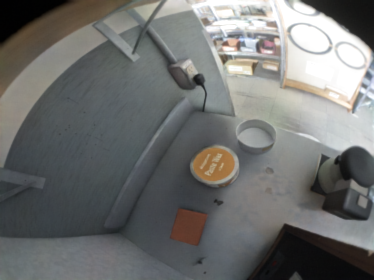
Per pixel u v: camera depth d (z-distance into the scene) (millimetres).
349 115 784
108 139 288
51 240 207
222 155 292
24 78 75
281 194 279
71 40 79
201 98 481
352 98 608
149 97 309
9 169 132
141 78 256
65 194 253
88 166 277
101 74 183
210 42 311
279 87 1180
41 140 168
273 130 282
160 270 295
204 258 305
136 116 314
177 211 345
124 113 283
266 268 206
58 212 249
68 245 227
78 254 219
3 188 128
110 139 292
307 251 121
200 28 231
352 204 117
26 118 124
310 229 233
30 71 74
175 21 164
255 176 310
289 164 285
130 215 408
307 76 829
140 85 267
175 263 326
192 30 224
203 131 386
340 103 771
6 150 116
